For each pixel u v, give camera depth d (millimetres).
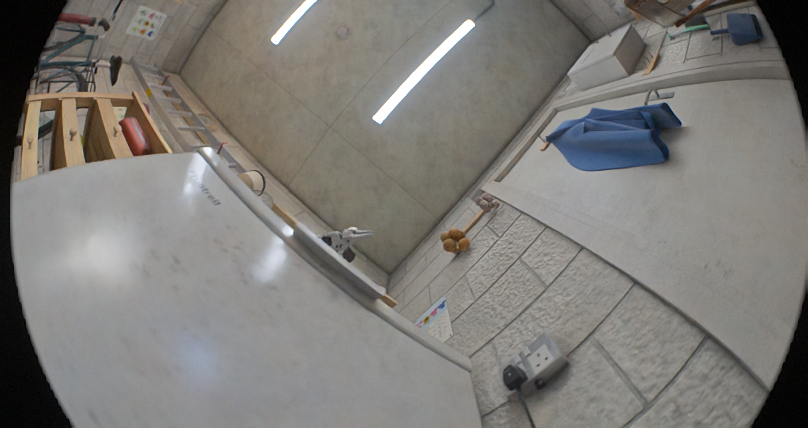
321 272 491
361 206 2050
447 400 396
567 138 962
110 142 308
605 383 283
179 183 321
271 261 395
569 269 584
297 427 188
